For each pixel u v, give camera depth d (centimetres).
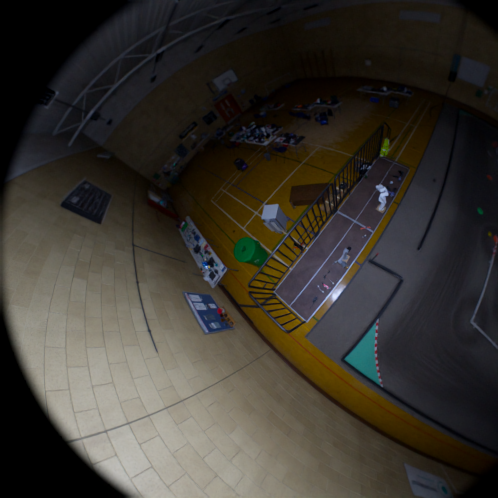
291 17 406.5
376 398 238.7
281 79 937.1
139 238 284.3
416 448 134.9
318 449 118.7
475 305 225.4
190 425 79.4
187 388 119.5
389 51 419.3
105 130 345.4
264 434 116.8
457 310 243.2
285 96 890.3
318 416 193.5
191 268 402.0
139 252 250.9
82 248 114.1
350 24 350.7
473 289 239.4
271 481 54.6
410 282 308.5
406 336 271.8
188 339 193.2
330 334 328.5
